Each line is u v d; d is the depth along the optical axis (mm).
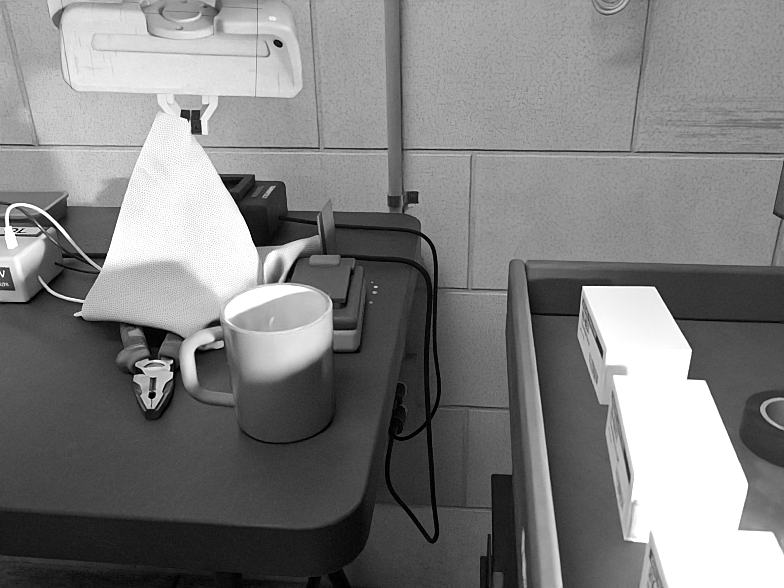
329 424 579
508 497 1108
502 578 729
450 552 1305
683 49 904
